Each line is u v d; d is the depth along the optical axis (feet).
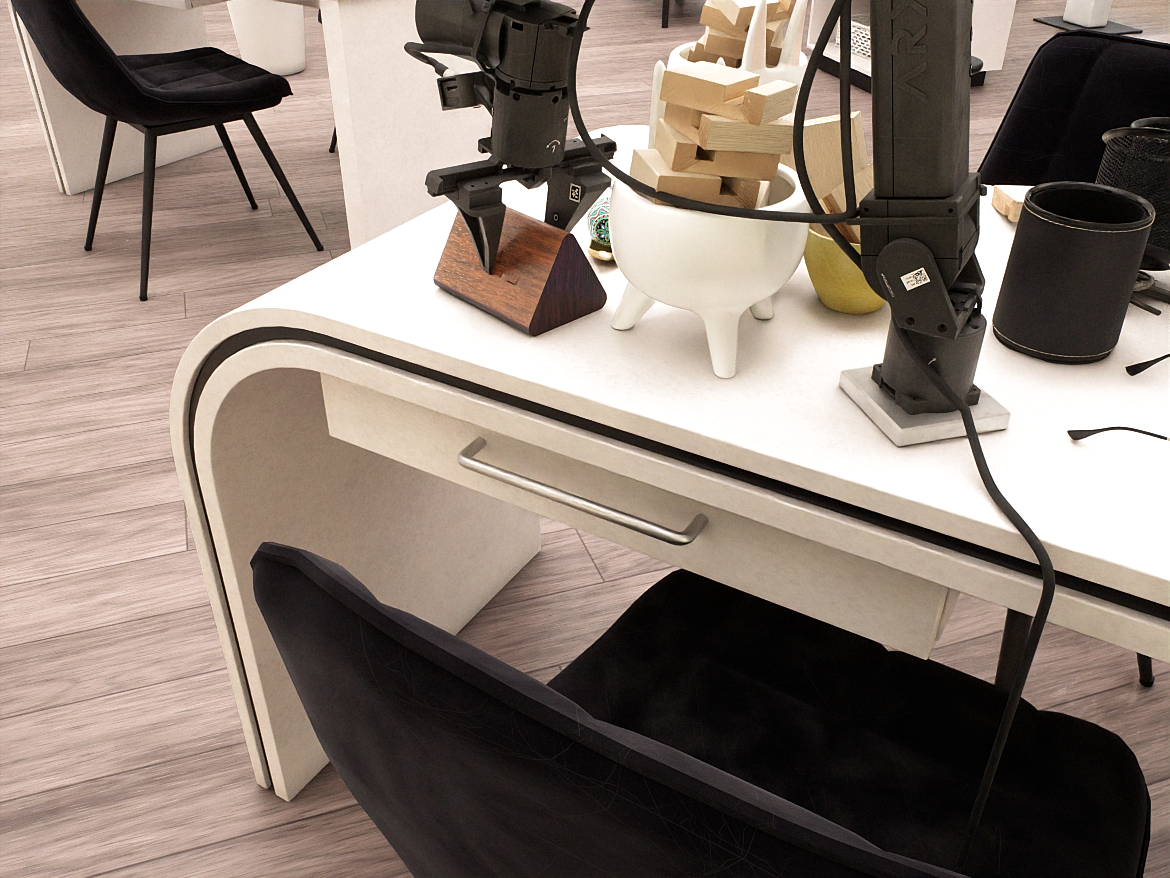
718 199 2.383
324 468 4.003
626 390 2.483
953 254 2.102
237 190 10.611
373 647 1.393
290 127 12.385
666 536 2.469
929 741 2.817
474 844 1.537
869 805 2.659
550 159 2.575
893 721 2.871
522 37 2.375
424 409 2.879
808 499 2.289
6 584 5.598
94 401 7.171
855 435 2.321
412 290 2.941
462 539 5.060
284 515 3.881
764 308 2.752
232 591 3.812
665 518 2.599
